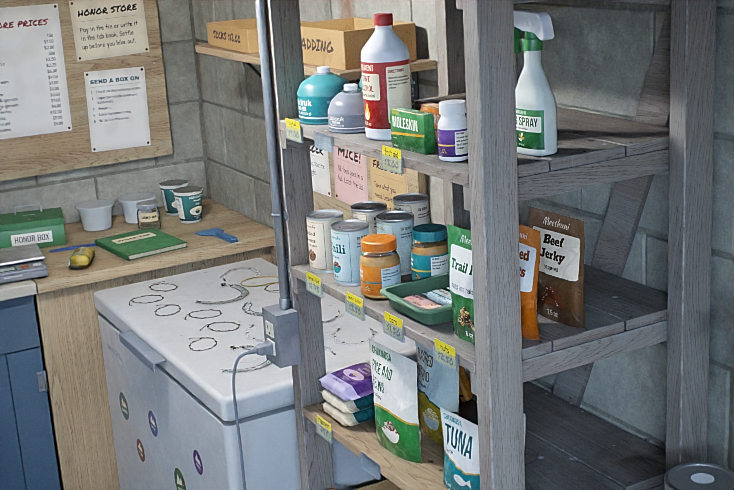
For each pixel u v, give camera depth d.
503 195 1.761
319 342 2.486
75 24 3.736
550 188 1.851
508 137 1.743
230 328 2.965
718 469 1.731
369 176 3.001
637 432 2.310
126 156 3.910
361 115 2.142
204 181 4.108
